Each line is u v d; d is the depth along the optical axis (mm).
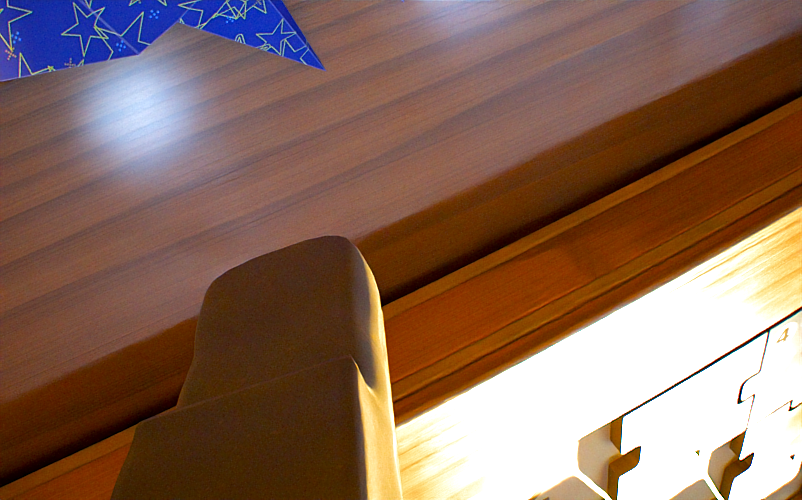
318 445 82
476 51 272
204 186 258
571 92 299
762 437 418
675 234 311
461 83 276
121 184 246
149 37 211
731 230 307
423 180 293
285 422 87
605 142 320
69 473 285
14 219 238
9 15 187
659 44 303
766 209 311
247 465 83
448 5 258
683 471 417
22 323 258
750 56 328
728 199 317
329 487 76
